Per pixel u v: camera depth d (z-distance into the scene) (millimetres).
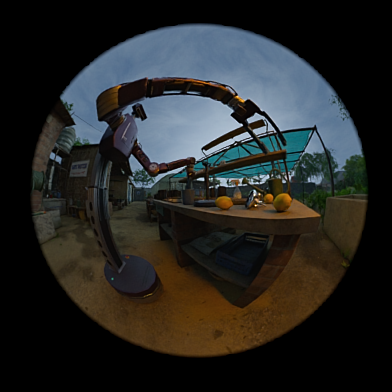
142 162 537
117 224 1637
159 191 1394
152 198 3021
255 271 272
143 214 3616
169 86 71
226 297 227
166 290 310
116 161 404
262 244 549
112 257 218
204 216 345
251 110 128
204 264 470
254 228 183
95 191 235
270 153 512
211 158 3527
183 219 823
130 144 404
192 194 632
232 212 285
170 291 309
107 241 252
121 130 254
